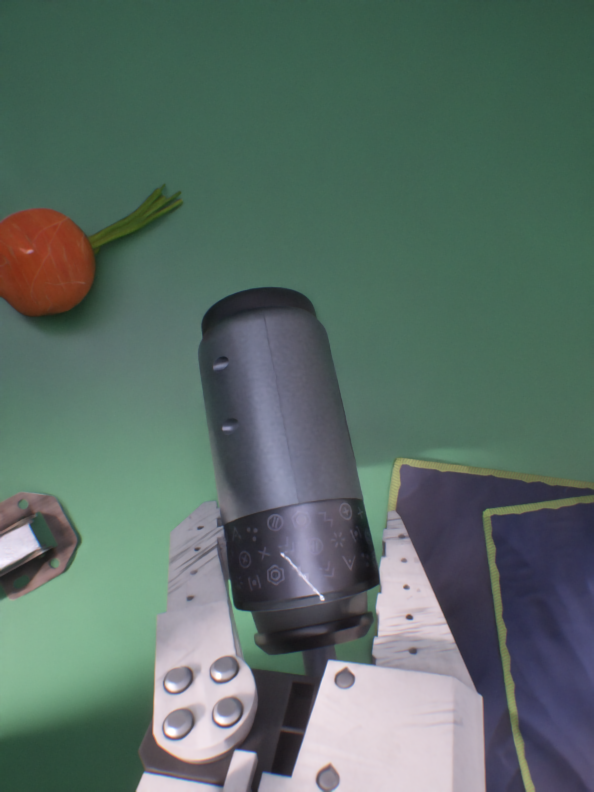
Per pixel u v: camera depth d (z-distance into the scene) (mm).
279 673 136
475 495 331
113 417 316
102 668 302
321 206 341
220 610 144
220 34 346
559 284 351
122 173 331
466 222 349
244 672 129
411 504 325
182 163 335
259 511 175
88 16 339
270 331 190
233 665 129
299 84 348
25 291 278
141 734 301
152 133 335
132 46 339
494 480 333
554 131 362
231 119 341
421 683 126
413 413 333
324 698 125
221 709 121
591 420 344
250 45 347
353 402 330
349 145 347
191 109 339
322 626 167
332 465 181
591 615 325
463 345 341
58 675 299
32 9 336
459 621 322
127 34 340
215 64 343
